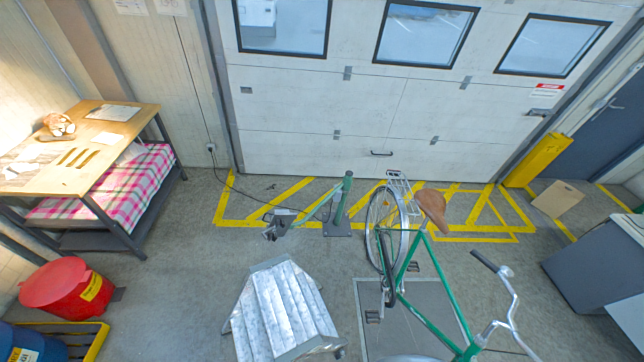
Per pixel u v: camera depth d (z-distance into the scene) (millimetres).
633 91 2222
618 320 1613
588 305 1778
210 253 1961
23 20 1593
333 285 1864
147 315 1611
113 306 1630
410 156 2541
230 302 1713
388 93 2017
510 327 841
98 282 1520
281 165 2571
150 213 1976
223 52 1742
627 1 1600
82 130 1615
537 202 2658
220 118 2092
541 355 1650
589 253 1784
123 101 1971
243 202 2367
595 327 1815
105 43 1714
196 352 1493
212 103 2115
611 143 2675
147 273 1804
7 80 1519
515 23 1672
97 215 1429
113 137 1571
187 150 2484
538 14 1632
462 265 2087
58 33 1692
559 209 2510
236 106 2056
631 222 1595
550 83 2001
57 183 1280
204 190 2432
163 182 2227
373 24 1648
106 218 1471
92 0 1565
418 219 2411
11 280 1581
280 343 947
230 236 2087
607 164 2912
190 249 1970
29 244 1558
